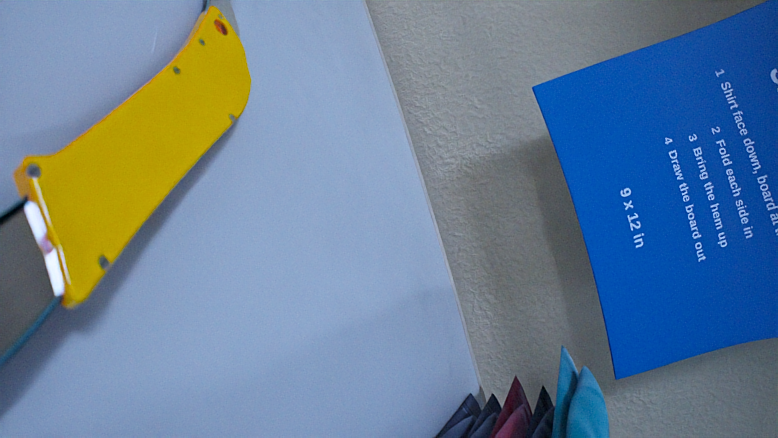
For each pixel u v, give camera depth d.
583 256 0.318
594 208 0.266
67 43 0.092
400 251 0.258
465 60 0.359
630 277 0.254
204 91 0.124
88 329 0.081
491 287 0.352
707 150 0.227
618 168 0.258
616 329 0.257
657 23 0.280
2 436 0.060
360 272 0.207
